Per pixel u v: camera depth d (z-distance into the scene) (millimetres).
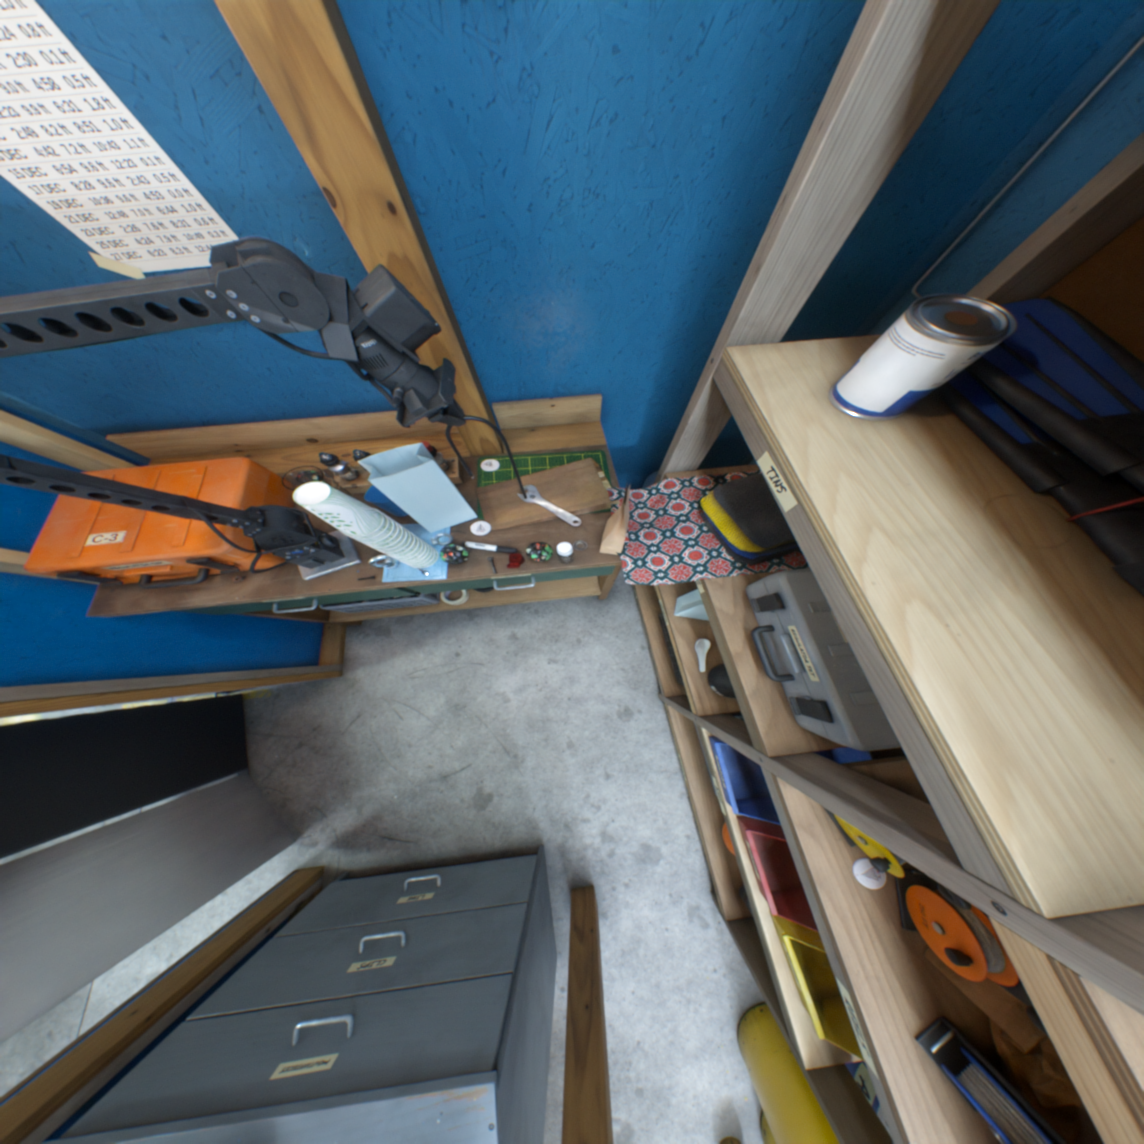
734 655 664
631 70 383
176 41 336
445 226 501
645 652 1523
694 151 452
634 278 602
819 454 411
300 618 1237
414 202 472
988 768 277
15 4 309
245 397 760
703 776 1212
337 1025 671
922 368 355
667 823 1268
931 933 467
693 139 441
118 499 444
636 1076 1016
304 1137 524
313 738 1391
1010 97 435
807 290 423
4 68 339
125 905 838
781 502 436
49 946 721
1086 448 333
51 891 781
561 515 783
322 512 467
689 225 533
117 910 823
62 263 495
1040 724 289
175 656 964
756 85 403
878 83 265
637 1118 984
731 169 474
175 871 952
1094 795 269
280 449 911
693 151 452
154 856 948
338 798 1306
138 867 909
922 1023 463
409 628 1575
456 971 759
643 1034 1051
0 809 794
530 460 886
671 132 433
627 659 1511
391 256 445
